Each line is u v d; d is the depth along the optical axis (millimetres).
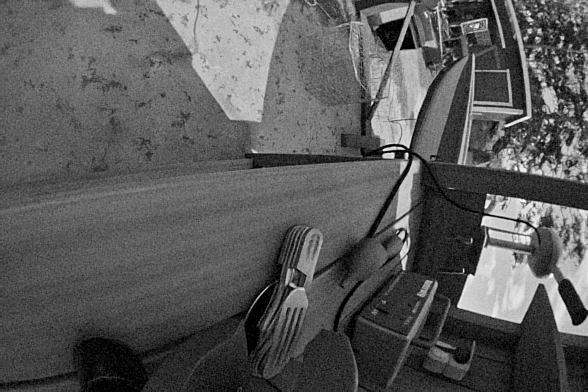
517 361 257
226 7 839
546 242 335
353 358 86
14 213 53
